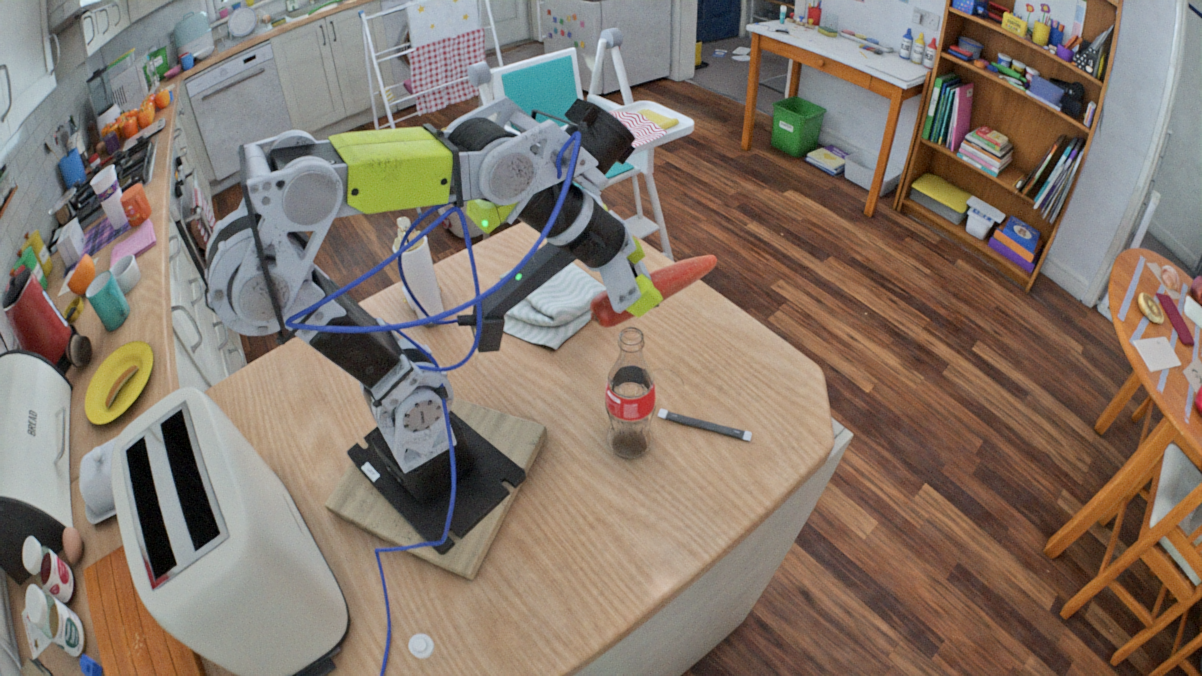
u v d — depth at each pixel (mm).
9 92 413
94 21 1177
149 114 1627
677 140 3091
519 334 766
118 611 407
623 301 502
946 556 1371
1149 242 2587
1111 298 1056
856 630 1251
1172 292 1072
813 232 2463
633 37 3381
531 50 4341
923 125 2257
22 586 362
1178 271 1154
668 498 593
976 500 1488
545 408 681
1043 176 2067
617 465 624
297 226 318
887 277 2243
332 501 560
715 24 4403
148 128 1602
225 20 2678
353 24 2956
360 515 550
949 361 1902
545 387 704
